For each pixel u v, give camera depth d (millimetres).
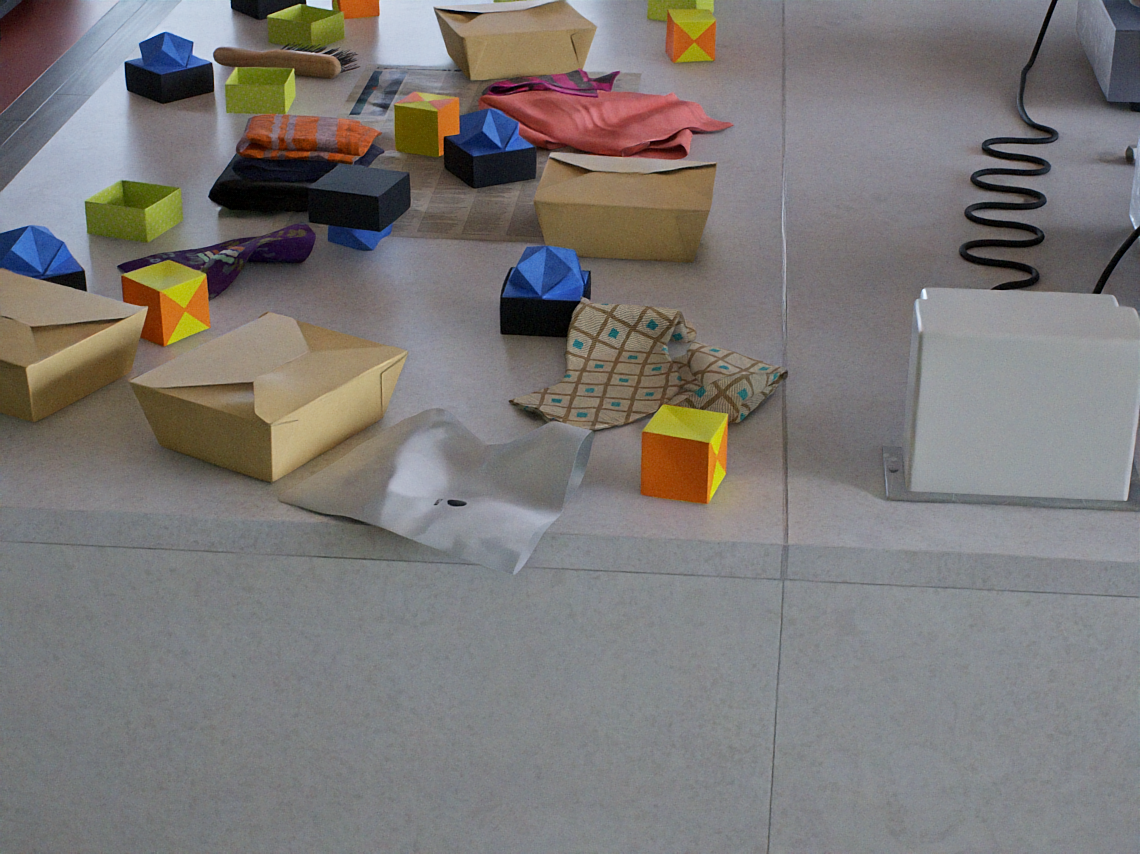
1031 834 1751
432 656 1725
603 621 1699
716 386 1831
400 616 1712
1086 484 1713
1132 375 1670
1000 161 2463
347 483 1717
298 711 1758
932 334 1670
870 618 1678
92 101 2630
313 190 2143
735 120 2587
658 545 1665
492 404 1874
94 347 1856
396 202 2163
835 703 1713
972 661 1687
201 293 1991
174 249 2194
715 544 1660
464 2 3054
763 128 2561
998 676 1691
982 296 1754
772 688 1712
